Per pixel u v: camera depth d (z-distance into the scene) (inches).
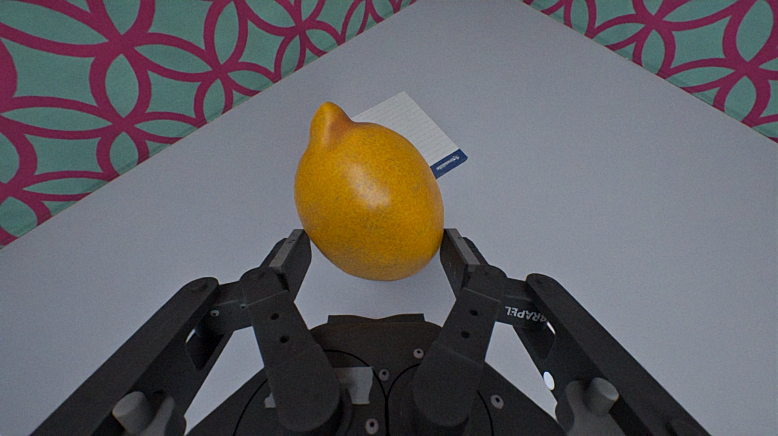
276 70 14.71
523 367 9.48
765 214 11.73
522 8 17.82
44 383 9.37
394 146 4.01
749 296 10.35
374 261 4.22
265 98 14.74
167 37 10.42
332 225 3.92
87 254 11.27
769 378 9.23
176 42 10.74
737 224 11.56
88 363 9.63
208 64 12.14
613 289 10.52
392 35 16.78
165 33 10.29
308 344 2.35
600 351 2.54
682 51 13.85
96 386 2.13
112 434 1.97
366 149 3.78
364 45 16.42
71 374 9.49
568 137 13.50
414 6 17.98
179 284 10.75
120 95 10.68
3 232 11.09
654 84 14.95
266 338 2.41
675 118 13.96
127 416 1.97
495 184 12.45
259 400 2.10
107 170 12.29
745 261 10.90
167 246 11.39
